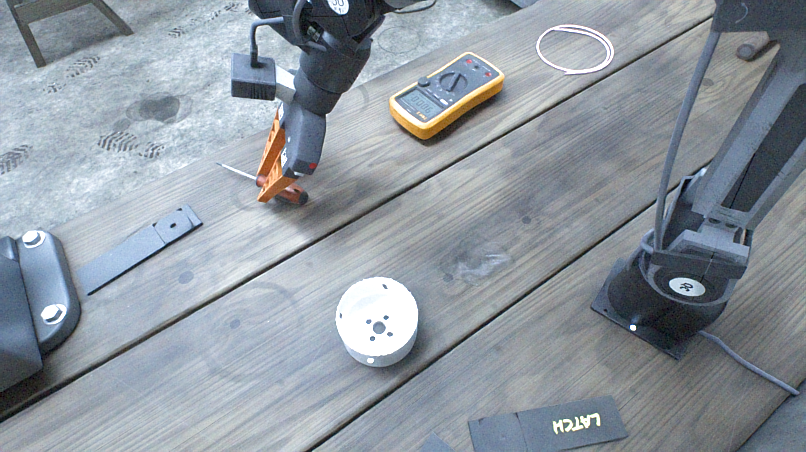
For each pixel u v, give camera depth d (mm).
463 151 616
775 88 244
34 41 2057
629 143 618
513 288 504
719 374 449
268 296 506
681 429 422
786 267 511
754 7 198
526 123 656
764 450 383
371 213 564
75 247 546
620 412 432
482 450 412
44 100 2018
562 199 569
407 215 561
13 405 447
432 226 551
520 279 510
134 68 2127
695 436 419
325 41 394
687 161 598
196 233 553
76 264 533
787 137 255
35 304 482
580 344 468
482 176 592
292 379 455
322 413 437
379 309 489
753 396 437
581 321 482
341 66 408
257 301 503
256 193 584
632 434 421
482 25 2249
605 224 547
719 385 443
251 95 426
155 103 1990
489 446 413
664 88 676
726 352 460
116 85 2063
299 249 542
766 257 518
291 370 460
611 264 518
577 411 428
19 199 1716
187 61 2146
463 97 621
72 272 527
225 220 562
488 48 736
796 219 545
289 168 471
